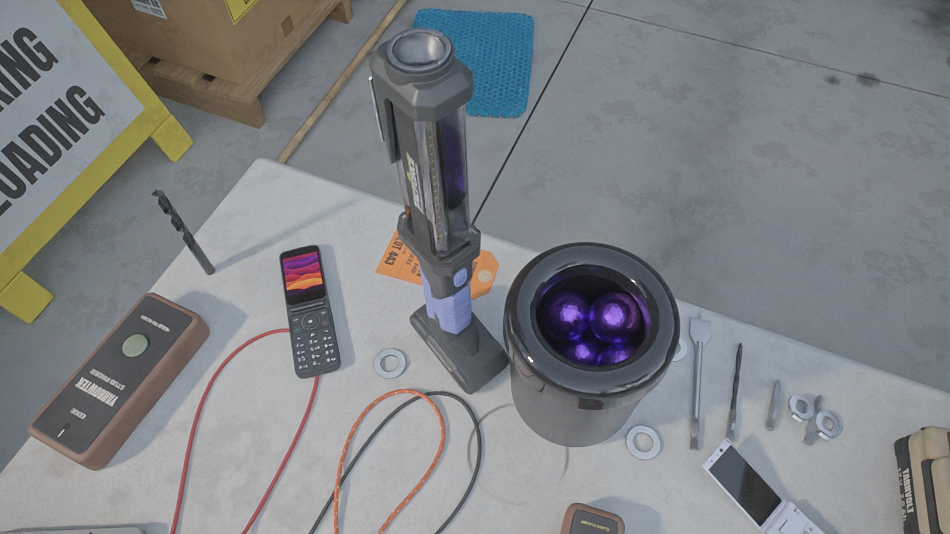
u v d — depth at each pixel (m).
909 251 1.568
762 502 0.540
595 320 0.518
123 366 0.584
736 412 0.591
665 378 0.610
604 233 1.603
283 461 0.566
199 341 0.622
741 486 0.543
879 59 1.946
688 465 0.565
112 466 0.568
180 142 1.733
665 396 0.600
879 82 1.891
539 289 0.483
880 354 1.421
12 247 1.410
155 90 1.862
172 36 1.697
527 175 1.707
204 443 0.579
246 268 0.679
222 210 0.721
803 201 1.654
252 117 1.769
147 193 1.682
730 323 0.641
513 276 0.672
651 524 0.539
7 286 1.414
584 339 0.545
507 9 2.088
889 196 1.661
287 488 0.557
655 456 0.570
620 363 0.449
